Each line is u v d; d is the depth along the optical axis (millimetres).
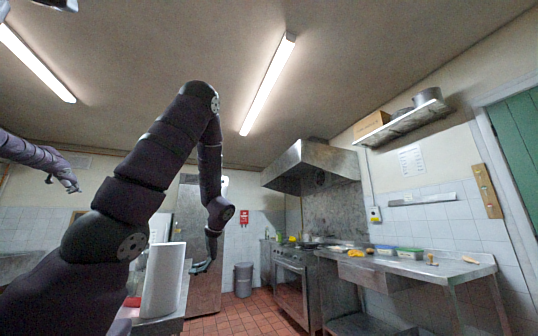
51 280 240
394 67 1570
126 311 616
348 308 1974
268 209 3966
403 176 1778
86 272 256
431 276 979
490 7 1142
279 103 2004
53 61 1448
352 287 2067
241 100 1943
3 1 275
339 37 1307
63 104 1948
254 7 1117
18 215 2423
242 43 1336
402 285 1269
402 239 1730
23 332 212
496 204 1199
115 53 1392
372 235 2028
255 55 1432
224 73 1595
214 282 2475
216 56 1434
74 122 2281
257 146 3082
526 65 1147
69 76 1593
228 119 2284
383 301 1843
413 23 1225
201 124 413
